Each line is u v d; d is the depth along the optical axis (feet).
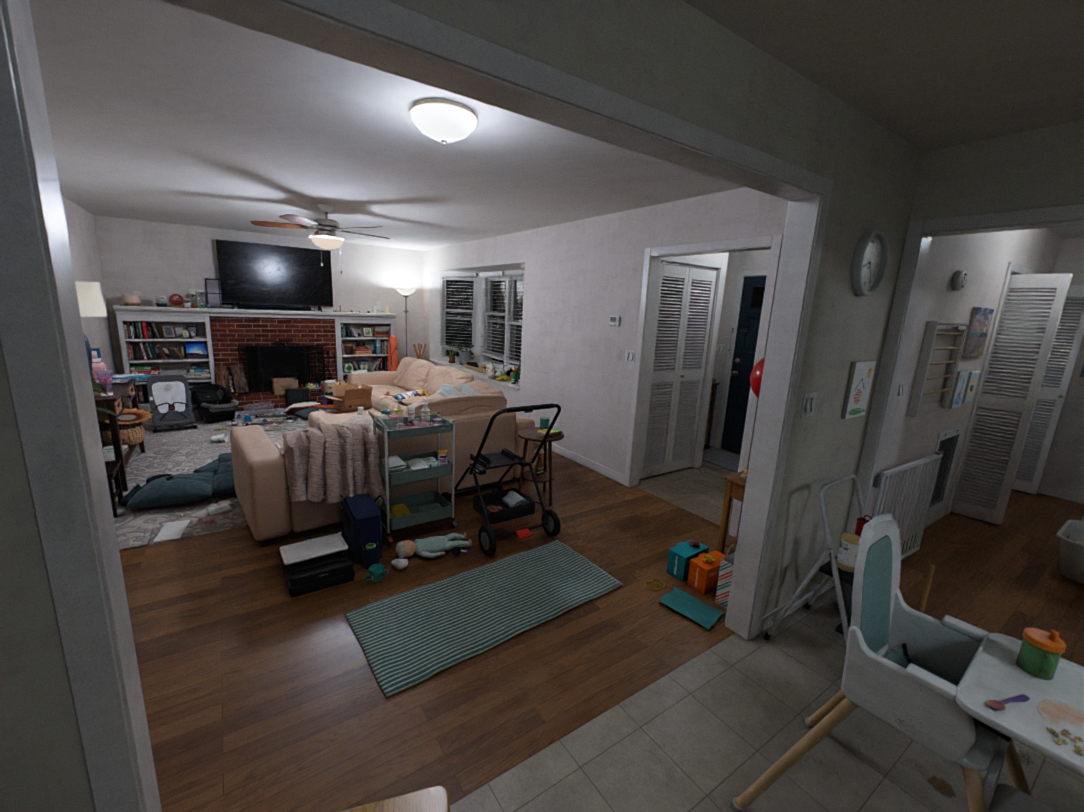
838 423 7.906
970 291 10.394
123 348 19.069
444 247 23.699
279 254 21.829
